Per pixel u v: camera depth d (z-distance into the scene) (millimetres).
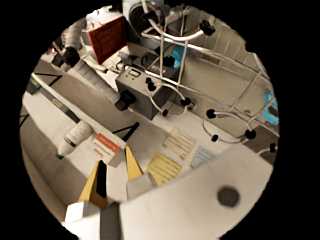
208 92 529
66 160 581
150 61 483
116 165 500
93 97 761
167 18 182
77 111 432
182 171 571
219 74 430
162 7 181
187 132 663
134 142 632
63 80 837
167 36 136
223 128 651
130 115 705
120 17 430
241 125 552
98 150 435
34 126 663
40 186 444
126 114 708
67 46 290
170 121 691
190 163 588
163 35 138
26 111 714
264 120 444
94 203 62
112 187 534
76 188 524
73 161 580
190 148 621
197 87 545
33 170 502
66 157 588
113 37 473
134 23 210
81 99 754
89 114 704
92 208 57
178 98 683
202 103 604
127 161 78
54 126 665
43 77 865
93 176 77
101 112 711
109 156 423
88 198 60
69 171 557
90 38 385
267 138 1307
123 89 466
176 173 563
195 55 428
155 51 485
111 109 721
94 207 59
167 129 669
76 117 538
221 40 330
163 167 576
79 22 285
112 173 562
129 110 707
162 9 181
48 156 585
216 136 244
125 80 442
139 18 197
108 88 392
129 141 634
